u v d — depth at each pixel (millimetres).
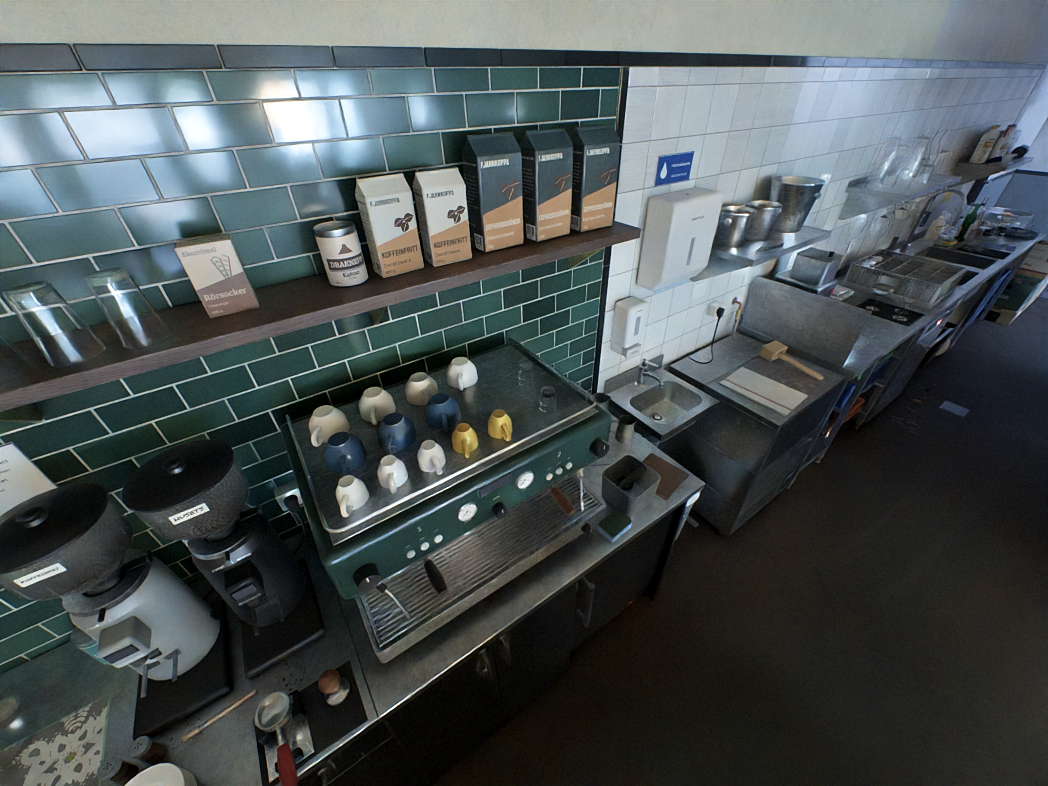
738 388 1957
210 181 814
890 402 3217
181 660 976
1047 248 3976
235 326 792
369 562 817
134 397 916
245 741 913
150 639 879
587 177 1142
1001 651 1808
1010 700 1664
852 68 1852
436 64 933
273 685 1000
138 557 894
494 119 1069
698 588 2075
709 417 2049
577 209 1196
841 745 1568
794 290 2098
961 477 2601
